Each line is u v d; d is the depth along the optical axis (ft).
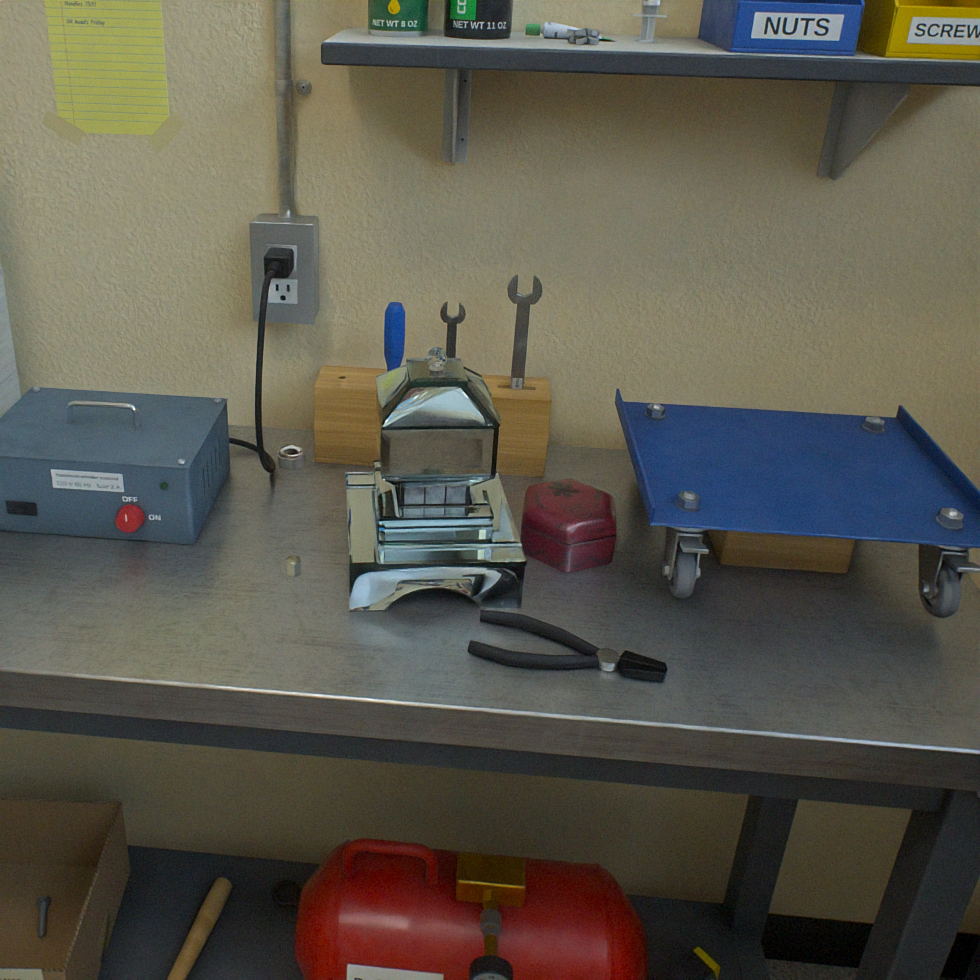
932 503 2.785
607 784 4.502
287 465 3.464
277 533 3.099
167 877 4.496
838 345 3.523
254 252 3.446
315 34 3.258
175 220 3.577
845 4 2.604
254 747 2.719
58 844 4.452
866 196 3.297
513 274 3.535
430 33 3.051
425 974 3.520
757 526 2.655
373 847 3.634
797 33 2.642
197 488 3.026
